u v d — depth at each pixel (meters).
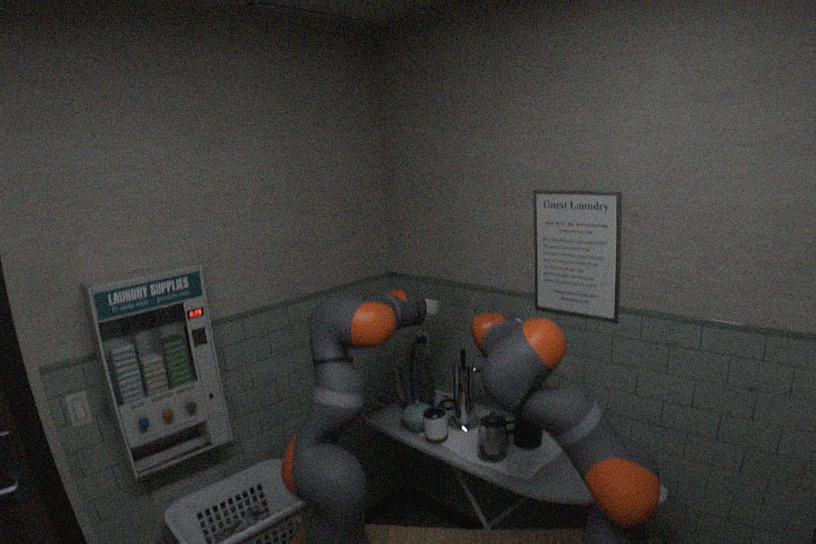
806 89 1.026
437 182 2.018
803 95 1.036
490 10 1.680
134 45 1.385
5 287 1.165
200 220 1.626
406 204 2.167
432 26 1.881
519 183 1.744
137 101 1.420
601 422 1.016
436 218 2.058
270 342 1.868
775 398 1.201
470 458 1.524
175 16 1.470
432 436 1.617
